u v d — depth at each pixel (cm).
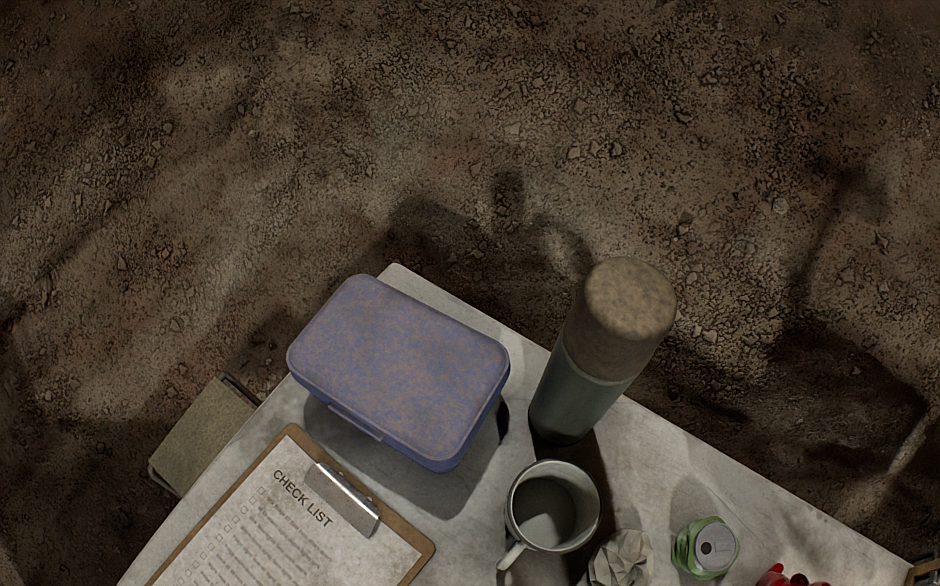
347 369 43.5
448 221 117.1
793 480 94.3
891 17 37.3
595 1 72.4
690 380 99.3
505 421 50.6
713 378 95.7
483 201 110.8
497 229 111.7
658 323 27.2
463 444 40.9
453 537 43.5
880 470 82.6
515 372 54.0
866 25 42.3
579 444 49.2
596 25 76.3
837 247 70.2
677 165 82.8
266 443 48.1
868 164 56.6
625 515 44.7
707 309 91.2
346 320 46.5
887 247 62.5
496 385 43.6
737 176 76.4
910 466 77.8
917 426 72.6
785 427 89.8
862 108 51.6
